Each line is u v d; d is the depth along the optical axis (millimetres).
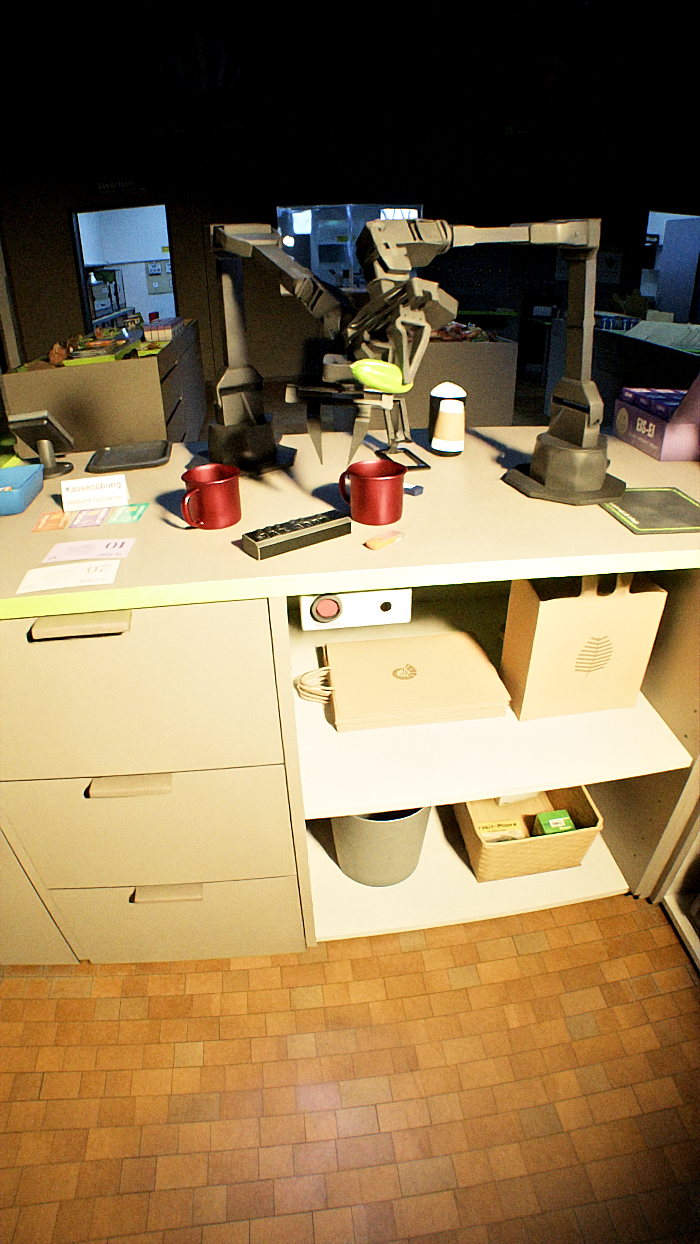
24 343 6511
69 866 1074
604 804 1507
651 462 1223
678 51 5584
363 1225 866
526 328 6994
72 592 787
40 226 5878
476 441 1337
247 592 815
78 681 859
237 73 5324
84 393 3247
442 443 1220
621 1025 1134
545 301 6877
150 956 1266
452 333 3563
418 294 679
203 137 5605
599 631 1161
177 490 1106
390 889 1426
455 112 5730
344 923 1350
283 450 1256
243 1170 937
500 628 1511
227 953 1283
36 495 1107
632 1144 944
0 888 1096
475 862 1412
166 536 930
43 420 1121
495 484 1095
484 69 5529
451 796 1088
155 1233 860
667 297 7831
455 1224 864
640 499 1026
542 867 1420
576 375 971
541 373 6769
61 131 5426
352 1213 881
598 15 5342
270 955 1323
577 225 791
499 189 6194
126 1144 968
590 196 6292
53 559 874
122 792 940
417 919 1352
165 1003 1216
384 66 5443
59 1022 1164
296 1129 997
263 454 1184
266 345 6907
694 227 6962
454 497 1040
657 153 6080
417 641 1426
